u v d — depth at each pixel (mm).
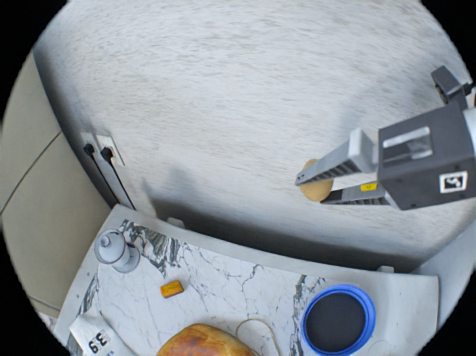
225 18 262
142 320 393
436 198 133
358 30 218
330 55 261
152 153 547
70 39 322
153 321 395
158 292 445
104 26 295
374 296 420
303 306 426
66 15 268
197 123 430
